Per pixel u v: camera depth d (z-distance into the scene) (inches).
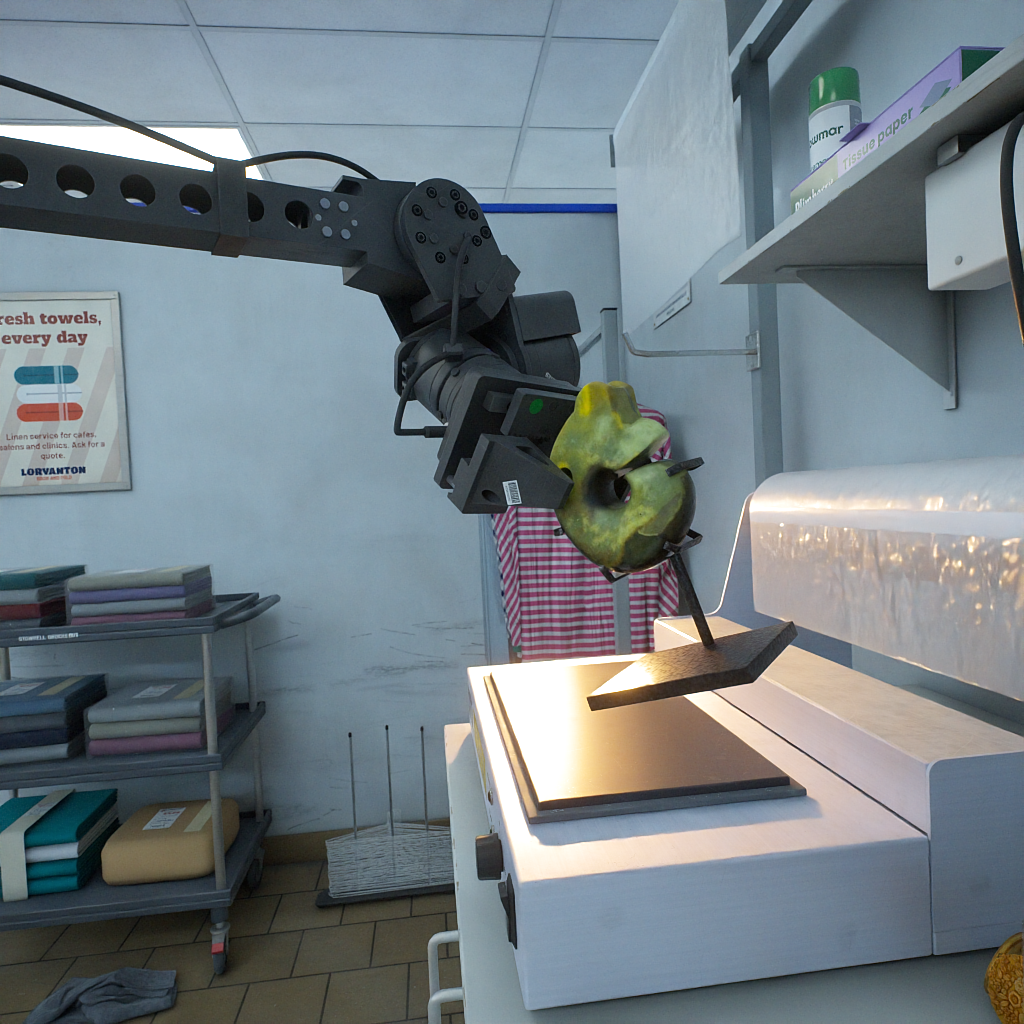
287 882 88.71
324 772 93.79
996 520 20.99
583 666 34.32
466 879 22.69
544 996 16.31
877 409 44.07
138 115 112.97
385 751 94.71
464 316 17.60
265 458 91.99
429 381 17.36
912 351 37.38
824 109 36.39
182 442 90.68
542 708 27.89
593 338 67.31
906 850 17.35
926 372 37.51
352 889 83.91
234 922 80.66
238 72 103.10
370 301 93.19
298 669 93.09
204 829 76.70
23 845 72.81
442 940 28.00
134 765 70.21
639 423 13.57
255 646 92.35
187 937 78.25
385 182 16.61
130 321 89.60
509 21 94.87
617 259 97.13
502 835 19.99
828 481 30.80
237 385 91.36
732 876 16.81
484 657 96.08
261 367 91.68
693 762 21.67
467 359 17.05
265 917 81.35
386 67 103.61
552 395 15.04
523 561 73.45
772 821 18.62
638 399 92.59
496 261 17.47
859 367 45.66
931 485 24.16
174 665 91.16
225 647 91.89
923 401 40.00
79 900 72.62
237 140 121.64
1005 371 34.28
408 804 95.25
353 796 84.52
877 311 37.09
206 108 111.93
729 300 64.14
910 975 17.34
